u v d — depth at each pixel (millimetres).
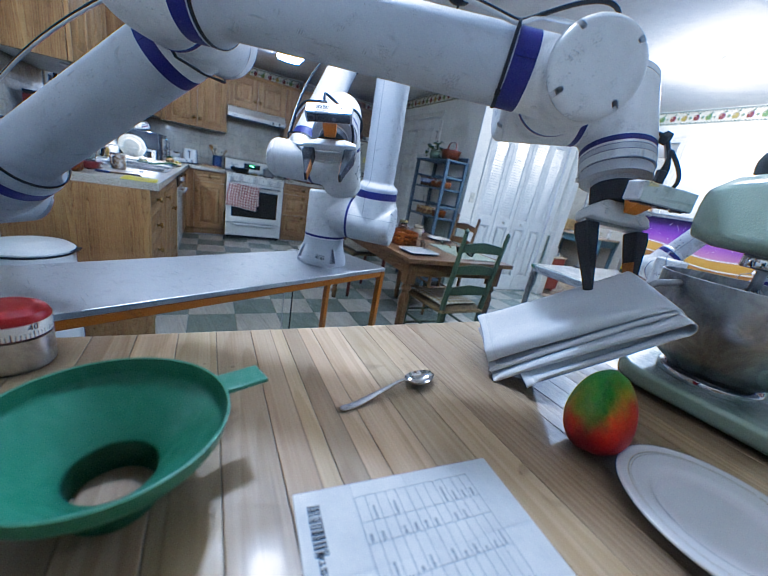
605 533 263
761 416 426
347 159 638
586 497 295
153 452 240
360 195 1227
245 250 4287
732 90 2746
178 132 4626
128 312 753
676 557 254
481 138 3670
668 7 1894
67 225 1678
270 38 410
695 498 307
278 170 887
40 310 318
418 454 308
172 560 195
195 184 4424
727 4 1782
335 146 667
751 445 402
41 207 760
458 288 2057
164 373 268
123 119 607
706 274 559
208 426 236
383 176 1200
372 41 384
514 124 499
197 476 248
